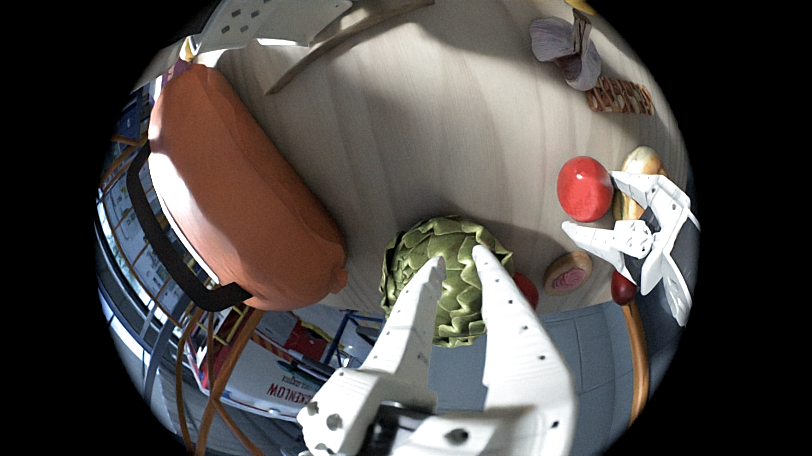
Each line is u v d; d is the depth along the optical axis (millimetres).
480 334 121
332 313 1912
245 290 143
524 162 120
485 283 56
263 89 106
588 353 223
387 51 91
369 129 138
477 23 59
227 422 133
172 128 57
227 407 1883
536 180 126
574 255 149
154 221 66
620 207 85
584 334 268
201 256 133
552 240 155
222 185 103
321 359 3079
